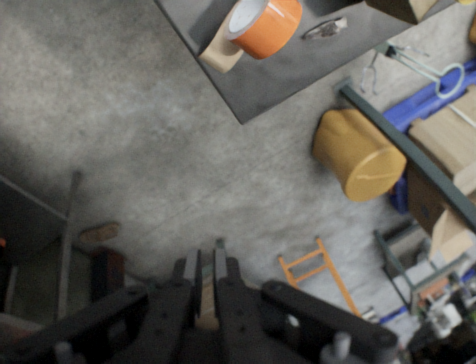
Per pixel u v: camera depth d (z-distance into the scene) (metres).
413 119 1.562
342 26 0.453
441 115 1.488
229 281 0.122
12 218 1.001
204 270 1.950
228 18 0.399
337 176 1.477
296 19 0.349
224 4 0.394
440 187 0.948
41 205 1.010
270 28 0.342
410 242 2.721
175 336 0.080
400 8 0.343
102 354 0.093
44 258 1.420
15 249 1.112
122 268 1.780
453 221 2.080
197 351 0.082
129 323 0.109
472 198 1.468
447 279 2.365
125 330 0.116
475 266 5.735
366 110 1.291
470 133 1.348
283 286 0.120
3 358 0.747
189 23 0.399
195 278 0.129
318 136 1.580
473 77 1.476
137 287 0.114
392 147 1.295
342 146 1.416
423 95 1.630
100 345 0.092
